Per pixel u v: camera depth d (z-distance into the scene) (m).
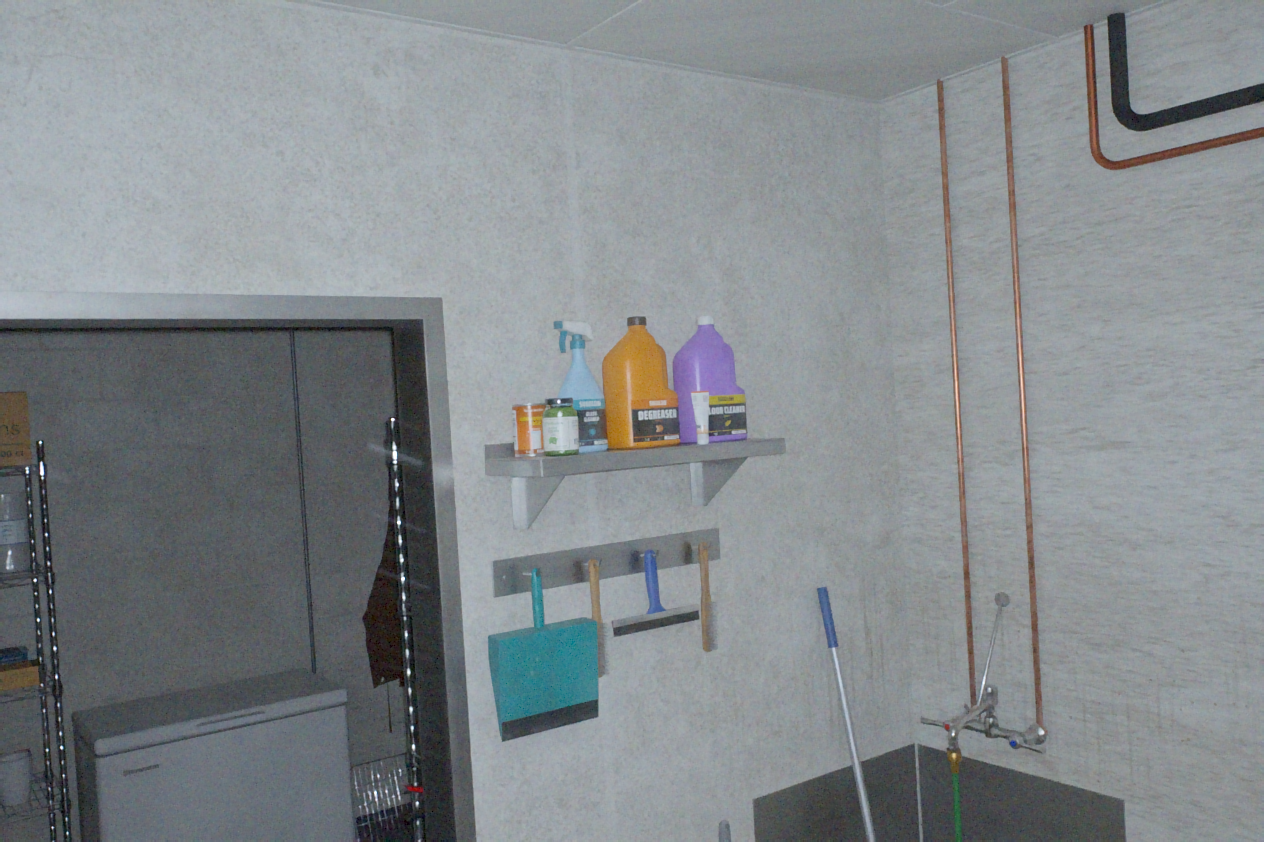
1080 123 2.562
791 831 2.794
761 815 2.734
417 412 2.271
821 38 2.481
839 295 2.945
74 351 4.220
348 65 2.139
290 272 2.063
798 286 2.855
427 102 2.238
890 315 3.065
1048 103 2.627
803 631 2.840
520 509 2.341
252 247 2.022
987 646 2.867
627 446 2.322
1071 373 2.620
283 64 2.063
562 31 2.335
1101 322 2.549
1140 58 2.435
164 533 4.400
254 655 4.601
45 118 1.824
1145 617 2.505
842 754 2.917
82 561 4.222
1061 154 2.607
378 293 2.166
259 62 2.037
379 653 4.925
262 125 2.038
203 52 1.977
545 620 2.379
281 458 4.685
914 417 3.019
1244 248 2.278
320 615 4.772
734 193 2.729
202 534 4.486
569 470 2.141
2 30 1.790
